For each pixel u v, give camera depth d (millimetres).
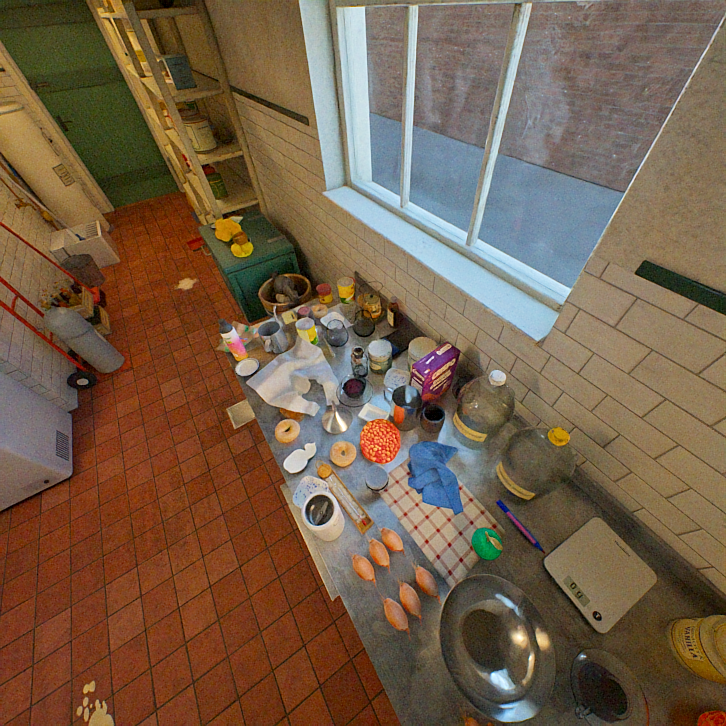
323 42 1084
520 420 985
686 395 572
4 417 1664
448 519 863
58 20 3325
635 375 633
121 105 3968
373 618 736
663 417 625
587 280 627
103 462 2007
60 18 3324
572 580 747
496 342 936
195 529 1723
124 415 2233
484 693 628
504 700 616
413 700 648
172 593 1540
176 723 1260
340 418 1041
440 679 666
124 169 4363
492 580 713
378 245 1260
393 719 1236
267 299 1896
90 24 3463
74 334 2171
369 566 774
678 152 442
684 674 651
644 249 527
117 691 1330
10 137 3099
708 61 386
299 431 1063
